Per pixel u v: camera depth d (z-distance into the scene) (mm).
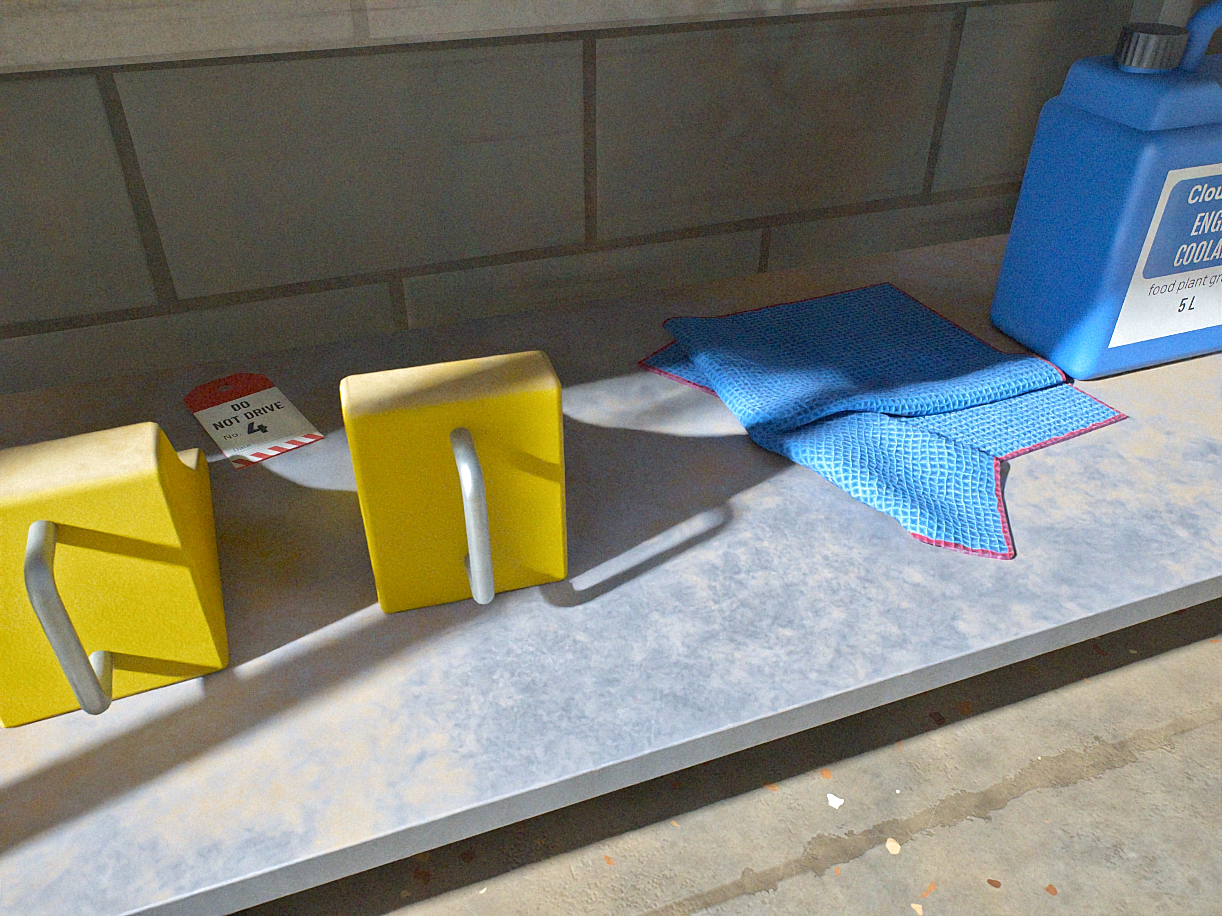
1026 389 794
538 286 988
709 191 999
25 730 517
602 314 927
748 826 671
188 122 791
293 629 579
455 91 853
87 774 494
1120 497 689
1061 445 743
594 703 533
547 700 534
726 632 578
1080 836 665
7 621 480
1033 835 666
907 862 649
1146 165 708
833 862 649
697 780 702
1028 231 827
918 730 740
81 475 458
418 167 878
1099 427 762
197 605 518
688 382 814
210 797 483
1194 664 797
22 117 748
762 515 671
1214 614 845
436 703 532
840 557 634
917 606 596
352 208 878
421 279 939
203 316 884
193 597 514
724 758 718
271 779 491
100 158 783
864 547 643
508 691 540
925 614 591
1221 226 763
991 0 994
